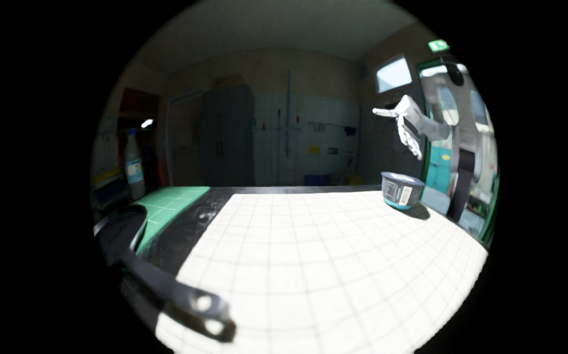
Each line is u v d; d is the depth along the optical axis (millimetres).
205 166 1404
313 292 70
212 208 186
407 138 214
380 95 1258
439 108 247
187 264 73
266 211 192
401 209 184
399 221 151
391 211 185
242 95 1207
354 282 74
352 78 1631
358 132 1962
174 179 1860
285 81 1582
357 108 1824
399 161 1167
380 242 115
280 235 139
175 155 1741
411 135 232
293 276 86
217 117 1244
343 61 1500
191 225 132
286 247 120
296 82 1605
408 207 174
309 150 1970
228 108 1233
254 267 91
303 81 1609
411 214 165
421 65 379
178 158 1772
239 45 1097
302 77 1583
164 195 200
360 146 1999
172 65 795
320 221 169
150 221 103
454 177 1696
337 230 148
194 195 223
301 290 72
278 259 104
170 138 1601
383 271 77
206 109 1181
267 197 245
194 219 147
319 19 601
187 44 530
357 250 111
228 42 935
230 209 188
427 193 2405
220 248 106
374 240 121
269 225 157
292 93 1662
